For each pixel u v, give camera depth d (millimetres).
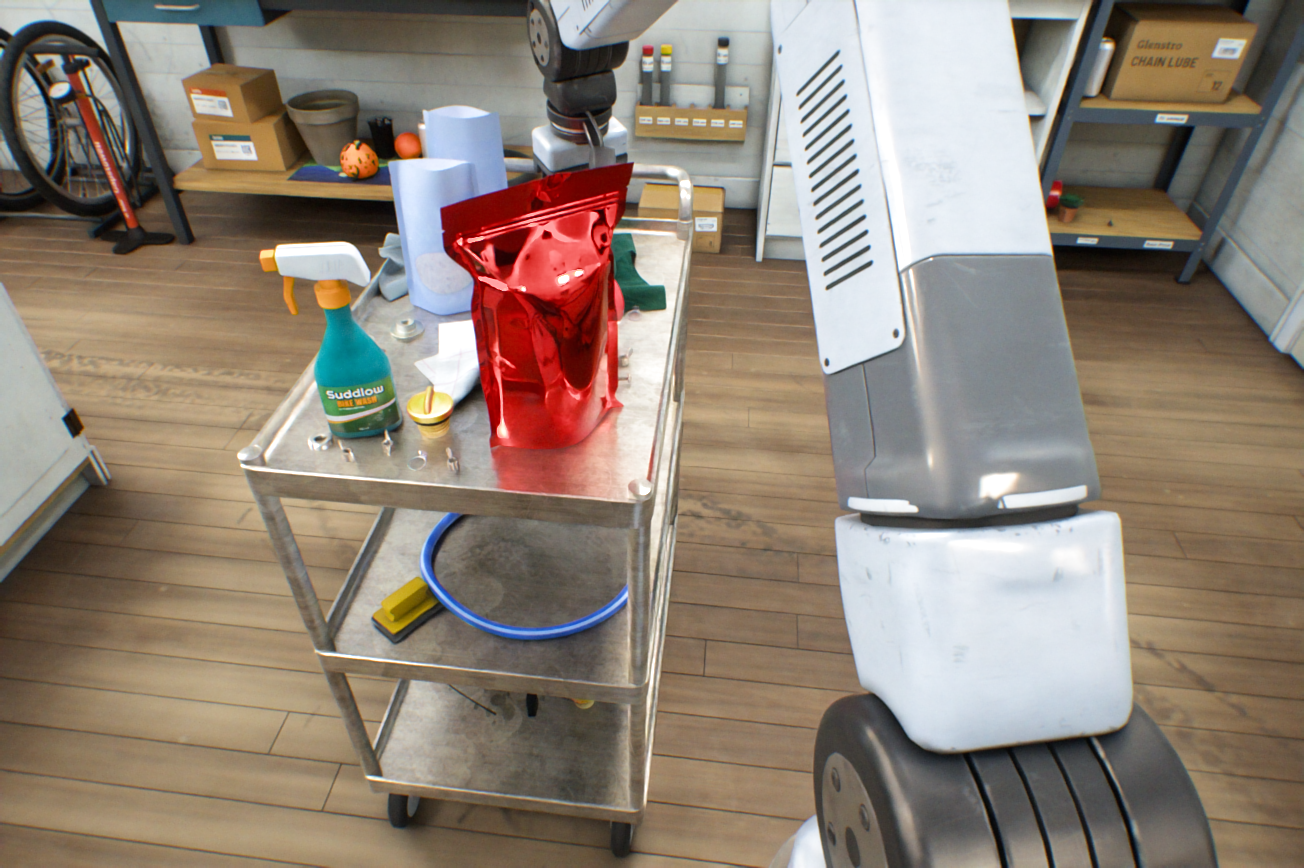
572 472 902
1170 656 1668
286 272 817
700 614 1750
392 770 1320
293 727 1546
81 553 1881
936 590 336
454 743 1356
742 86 3012
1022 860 325
